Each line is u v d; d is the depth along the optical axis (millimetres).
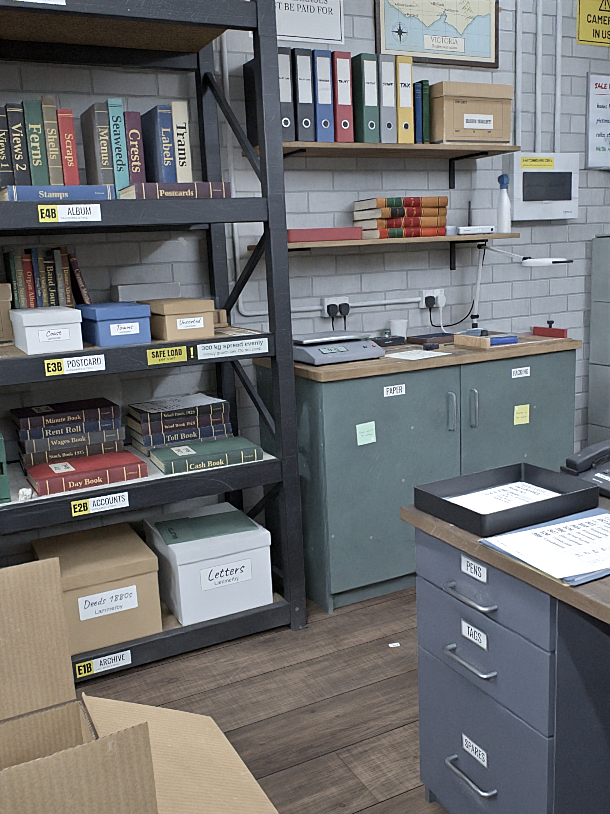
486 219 3631
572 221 3868
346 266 3338
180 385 3087
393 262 3440
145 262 2949
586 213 3902
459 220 3563
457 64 3414
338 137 2911
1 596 1005
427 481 2946
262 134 2440
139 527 3103
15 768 605
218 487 2544
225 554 2630
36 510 2293
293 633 2731
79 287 2636
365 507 2837
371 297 3418
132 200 2278
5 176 2405
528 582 1383
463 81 3457
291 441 2635
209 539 2656
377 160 3326
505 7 3496
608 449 1850
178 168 2643
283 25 3043
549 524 1559
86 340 2547
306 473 2877
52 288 2605
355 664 2507
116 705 1071
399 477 2885
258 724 2213
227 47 2962
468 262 3623
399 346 3248
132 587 2503
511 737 1524
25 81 2668
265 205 2465
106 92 2792
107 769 639
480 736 1616
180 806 881
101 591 2459
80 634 2449
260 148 2467
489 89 3186
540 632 1408
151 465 2651
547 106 3688
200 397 2996
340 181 3263
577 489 1720
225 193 2440
